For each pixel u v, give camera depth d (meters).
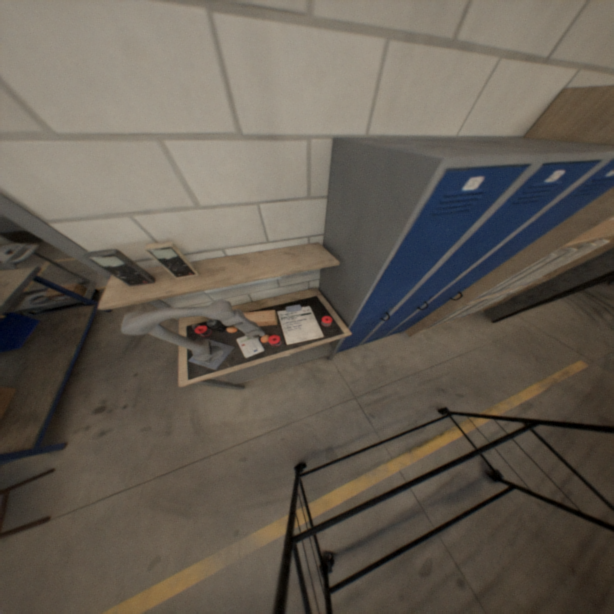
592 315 2.254
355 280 0.774
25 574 0.919
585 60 0.594
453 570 0.957
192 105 0.412
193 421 1.388
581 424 0.690
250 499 1.115
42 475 1.130
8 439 1.143
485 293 1.258
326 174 0.641
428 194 0.378
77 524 1.033
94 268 0.655
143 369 1.656
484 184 0.406
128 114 0.395
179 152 0.472
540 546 1.017
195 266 0.739
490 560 0.981
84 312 1.864
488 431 1.388
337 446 1.304
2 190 0.431
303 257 0.804
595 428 0.654
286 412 1.445
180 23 0.328
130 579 0.916
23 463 1.204
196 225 0.646
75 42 0.313
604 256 1.299
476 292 1.180
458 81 0.534
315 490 1.149
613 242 1.227
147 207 0.553
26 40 0.299
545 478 1.212
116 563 0.948
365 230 0.585
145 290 0.635
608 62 0.623
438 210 0.432
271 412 1.442
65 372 1.447
